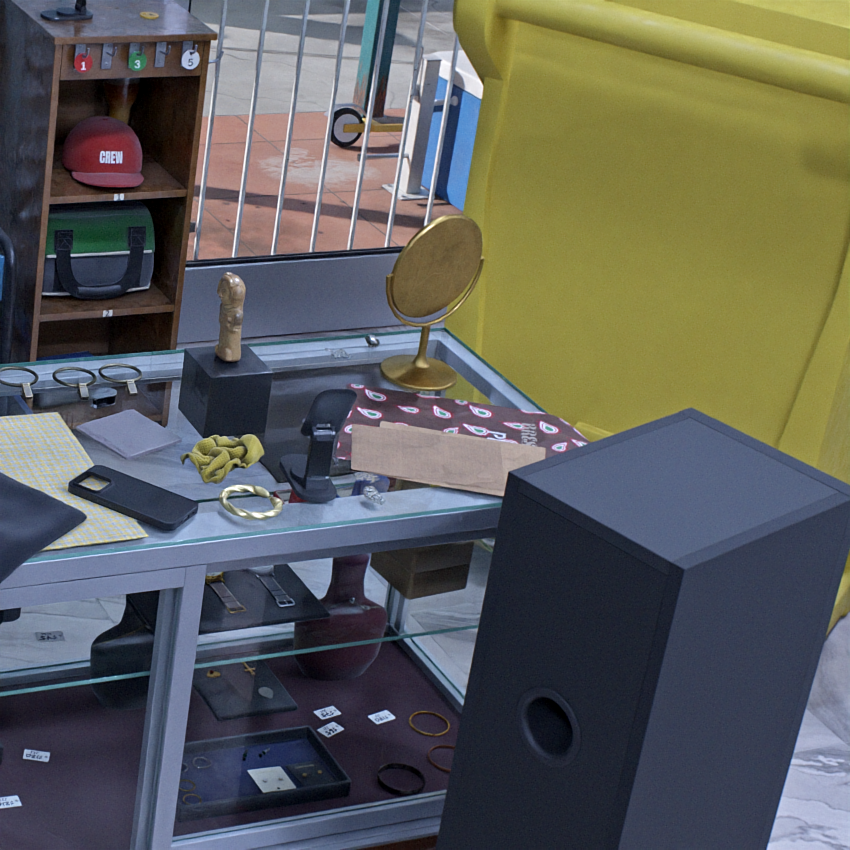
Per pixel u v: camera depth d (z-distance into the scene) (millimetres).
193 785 2946
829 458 3916
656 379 3987
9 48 4614
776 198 3740
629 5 3779
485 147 4011
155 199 4787
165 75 4477
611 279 3973
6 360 4285
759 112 3707
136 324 4951
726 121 3746
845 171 3654
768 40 3656
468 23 3808
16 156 4630
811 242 3729
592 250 3976
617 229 3933
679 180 3832
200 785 2948
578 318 4039
